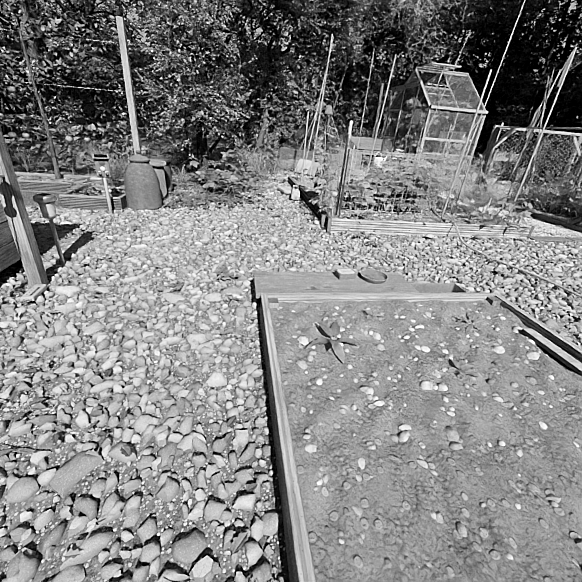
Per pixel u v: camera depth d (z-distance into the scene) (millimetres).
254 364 1103
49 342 1117
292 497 608
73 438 807
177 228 2387
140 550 609
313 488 650
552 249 2661
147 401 927
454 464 722
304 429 793
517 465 737
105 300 1391
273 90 6534
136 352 1127
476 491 671
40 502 678
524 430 823
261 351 1174
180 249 2047
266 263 1901
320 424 795
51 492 692
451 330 1232
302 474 678
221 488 717
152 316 1331
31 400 899
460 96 11591
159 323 1266
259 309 1437
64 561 578
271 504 705
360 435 782
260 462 781
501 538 596
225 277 1667
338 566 540
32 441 798
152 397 935
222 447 809
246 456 794
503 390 954
